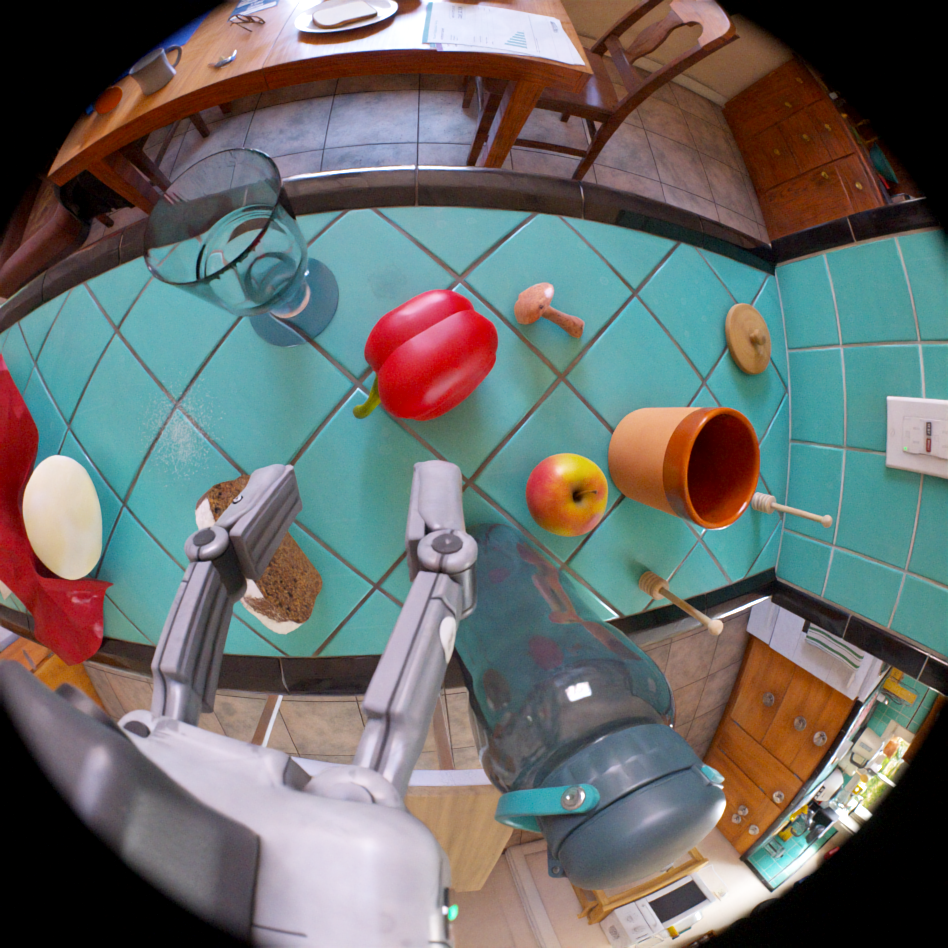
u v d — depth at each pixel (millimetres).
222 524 80
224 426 257
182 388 245
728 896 690
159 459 247
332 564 286
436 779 332
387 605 298
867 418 240
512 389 294
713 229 303
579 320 278
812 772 834
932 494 156
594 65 671
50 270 177
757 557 375
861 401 246
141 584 254
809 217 1019
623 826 61
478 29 357
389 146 1027
